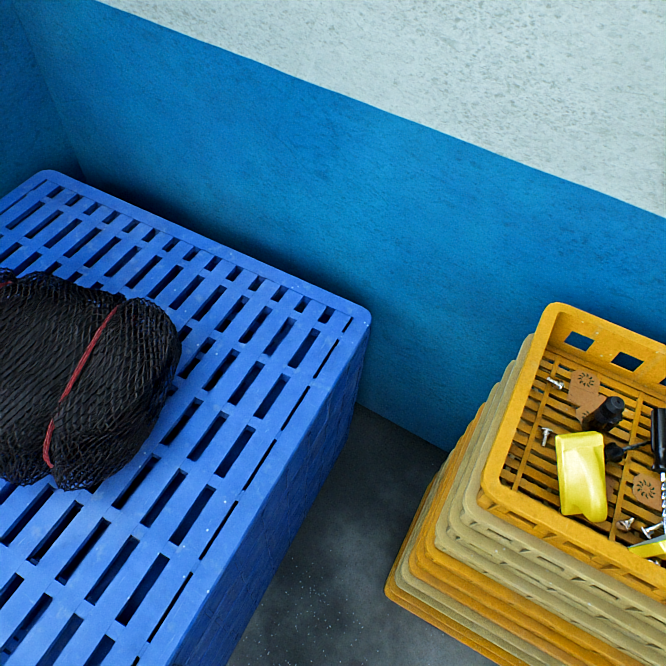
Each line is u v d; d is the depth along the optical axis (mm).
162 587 913
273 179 1327
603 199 914
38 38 1418
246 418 1107
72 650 852
